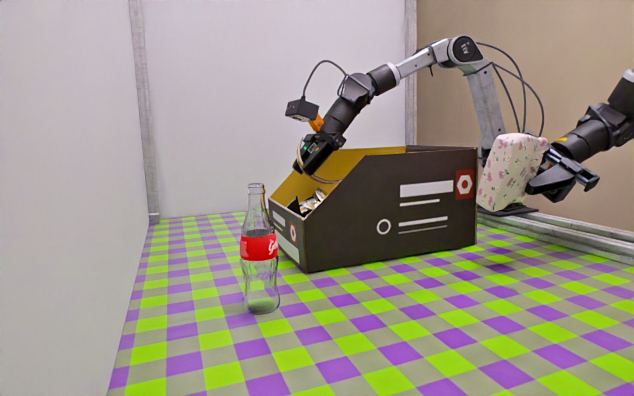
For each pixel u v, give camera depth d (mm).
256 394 356
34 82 241
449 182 729
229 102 1172
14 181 198
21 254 198
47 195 247
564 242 752
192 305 551
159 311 534
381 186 676
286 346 437
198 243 871
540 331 447
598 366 378
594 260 673
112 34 637
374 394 351
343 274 654
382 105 1355
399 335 452
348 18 1271
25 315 196
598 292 544
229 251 804
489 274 628
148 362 412
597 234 772
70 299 276
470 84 926
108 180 482
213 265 720
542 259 688
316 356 415
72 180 311
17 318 187
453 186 734
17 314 187
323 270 676
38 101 246
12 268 186
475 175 755
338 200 655
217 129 1170
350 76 823
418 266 679
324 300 555
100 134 454
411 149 951
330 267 672
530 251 735
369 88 827
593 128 673
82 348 294
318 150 792
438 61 863
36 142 236
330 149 806
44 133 252
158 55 1087
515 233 862
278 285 615
